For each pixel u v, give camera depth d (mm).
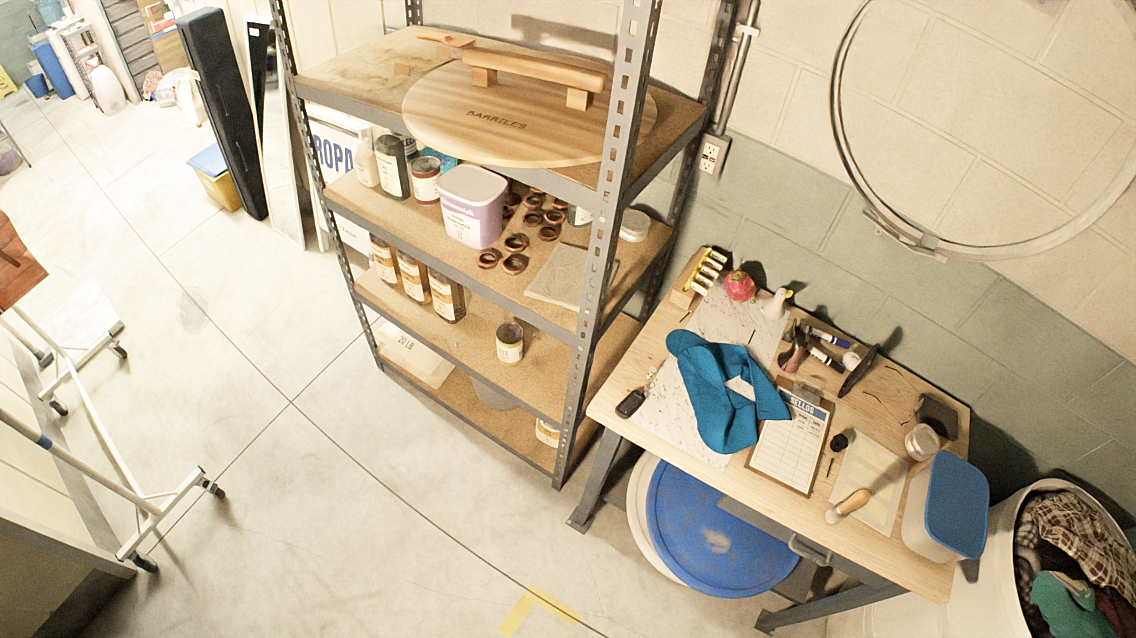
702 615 1435
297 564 1430
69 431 1567
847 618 1277
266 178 2224
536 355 1462
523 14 1071
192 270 2239
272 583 1371
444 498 1654
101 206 2579
